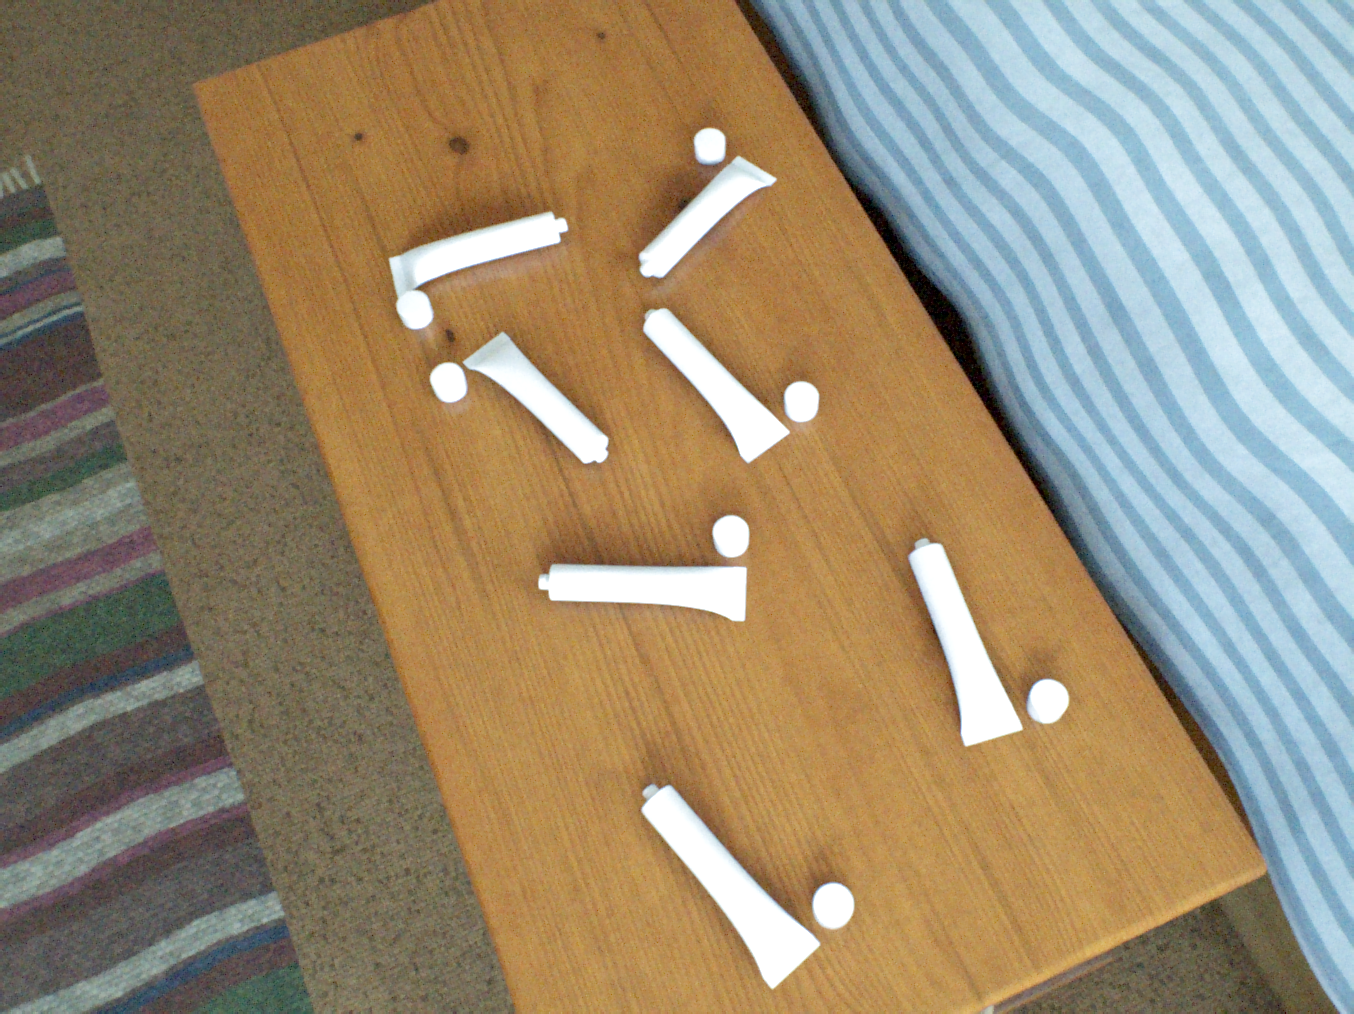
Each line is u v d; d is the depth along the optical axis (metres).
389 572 0.977
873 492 0.990
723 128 1.146
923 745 0.906
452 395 1.030
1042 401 1.056
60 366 1.643
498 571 0.974
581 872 0.878
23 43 1.887
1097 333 0.993
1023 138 1.029
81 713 1.446
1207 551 0.948
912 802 0.889
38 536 1.541
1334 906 0.897
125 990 1.320
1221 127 0.987
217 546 1.532
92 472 1.576
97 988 1.321
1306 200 0.956
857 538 0.974
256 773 1.414
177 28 1.888
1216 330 0.925
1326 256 0.934
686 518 0.987
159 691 1.454
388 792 1.400
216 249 1.716
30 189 1.770
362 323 1.073
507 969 0.853
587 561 0.974
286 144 1.157
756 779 0.900
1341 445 0.875
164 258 1.713
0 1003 1.319
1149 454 0.973
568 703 0.928
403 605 0.965
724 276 1.079
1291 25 1.029
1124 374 0.973
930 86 1.111
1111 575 1.026
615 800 0.897
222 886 1.360
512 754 0.914
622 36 1.197
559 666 0.940
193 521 1.547
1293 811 0.918
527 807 0.898
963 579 0.957
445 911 1.345
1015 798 0.888
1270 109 0.994
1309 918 0.911
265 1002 1.310
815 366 1.039
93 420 1.608
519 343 1.059
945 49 1.083
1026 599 0.949
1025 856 0.871
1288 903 0.924
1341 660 0.866
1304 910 0.914
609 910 0.866
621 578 0.940
